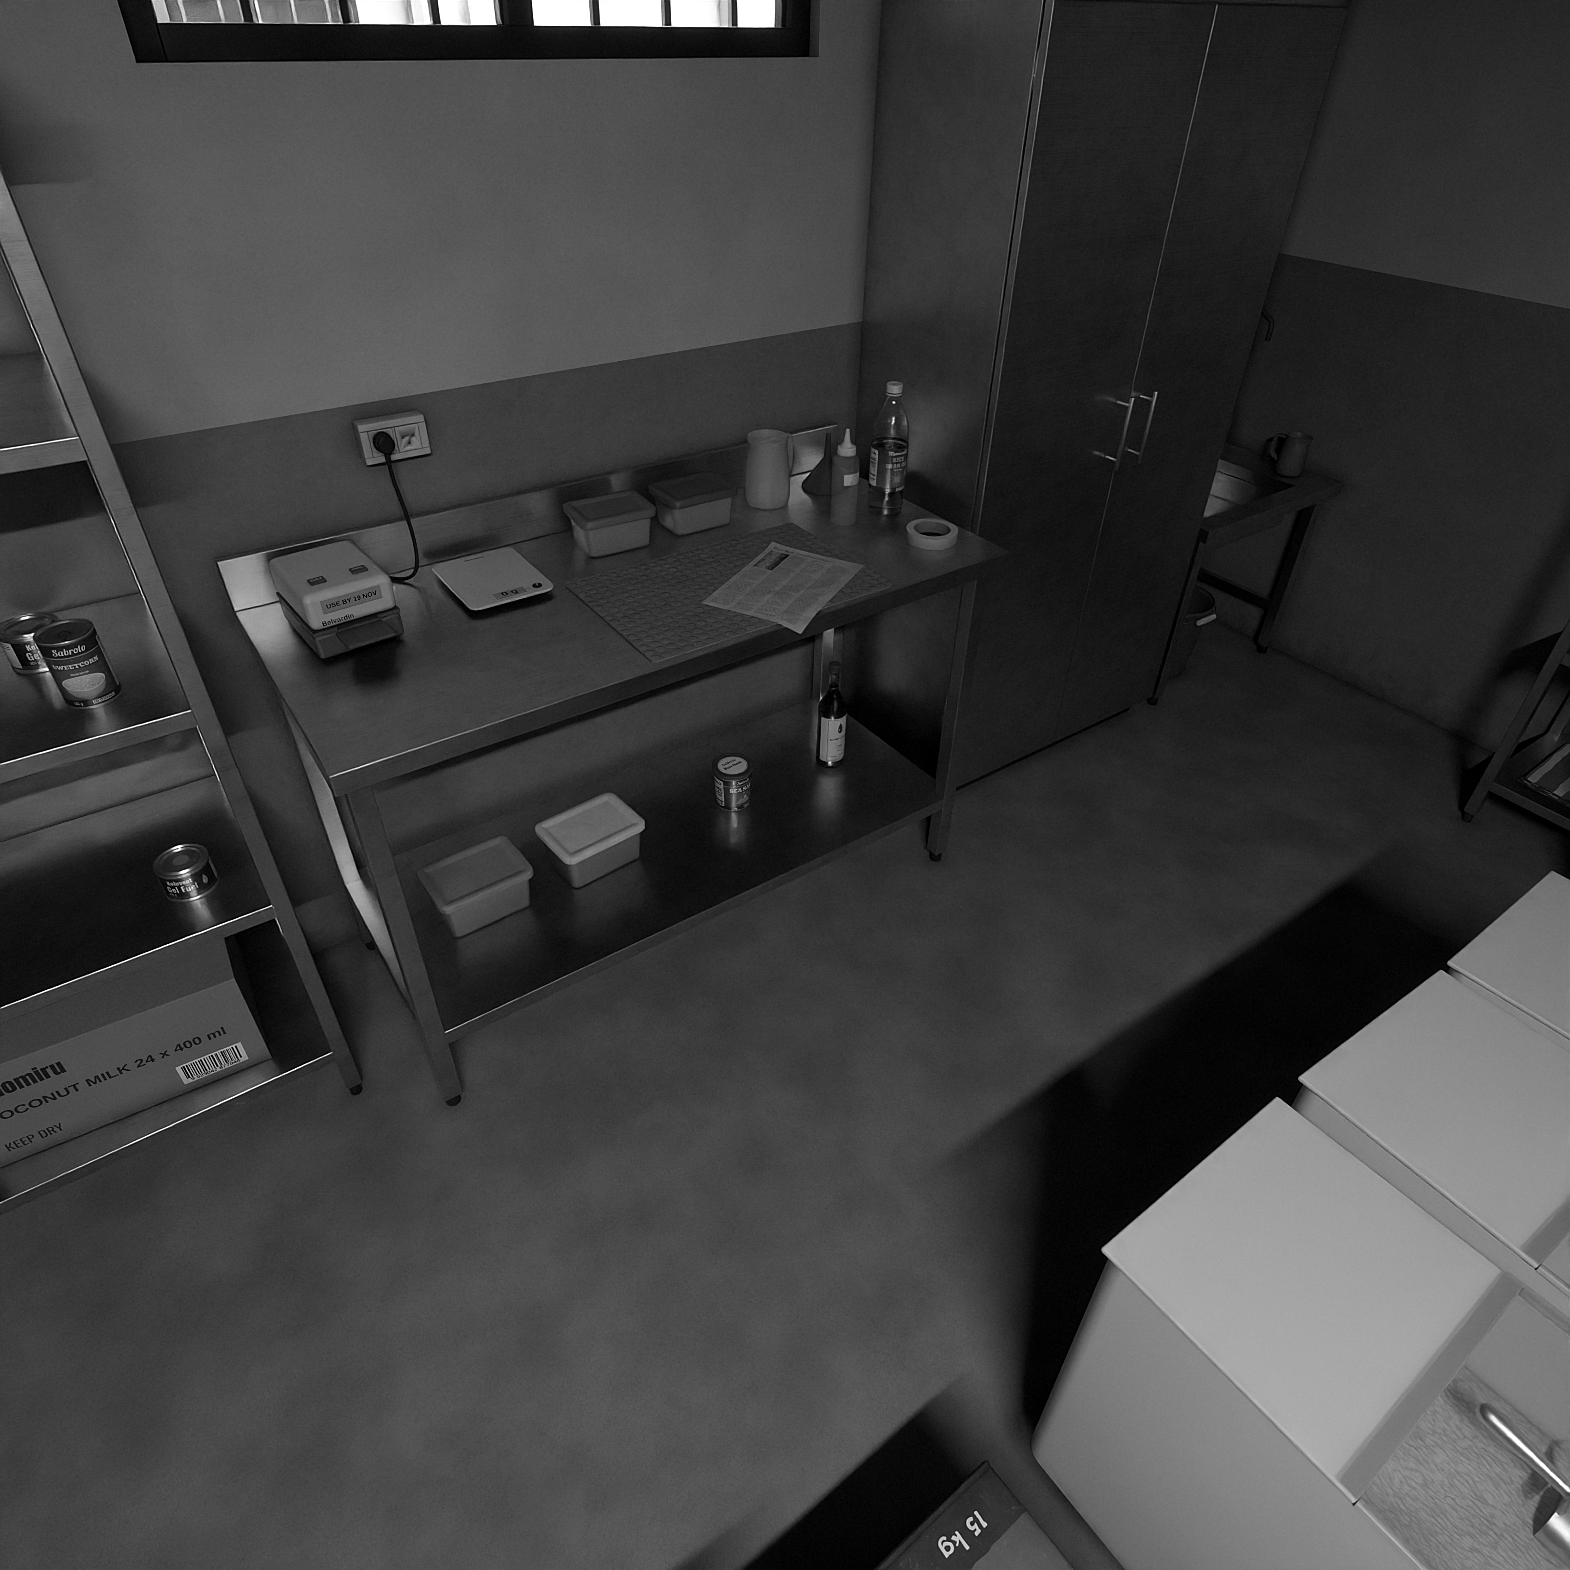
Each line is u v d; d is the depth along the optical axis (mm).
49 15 1349
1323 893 2596
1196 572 2999
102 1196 1887
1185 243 2197
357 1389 1634
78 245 1485
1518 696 2998
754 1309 1745
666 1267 1800
